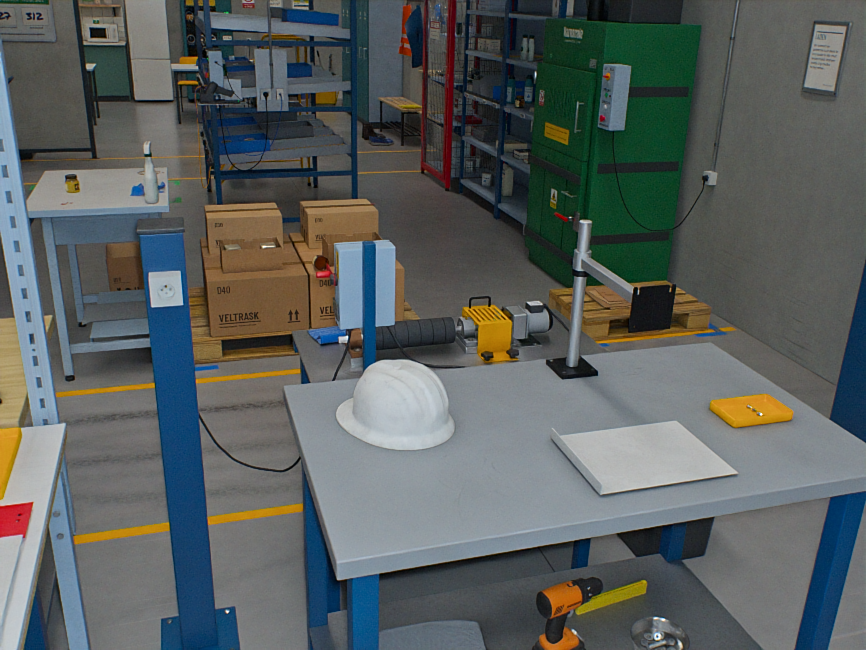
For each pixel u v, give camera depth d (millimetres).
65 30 8656
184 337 2080
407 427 1757
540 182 5719
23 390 2077
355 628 1529
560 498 1605
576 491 1630
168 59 13521
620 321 4936
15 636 1229
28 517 1479
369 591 1507
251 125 6790
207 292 4169
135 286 4884
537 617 2285
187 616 2377
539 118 5649
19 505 1513
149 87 13569
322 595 2197
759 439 1844
